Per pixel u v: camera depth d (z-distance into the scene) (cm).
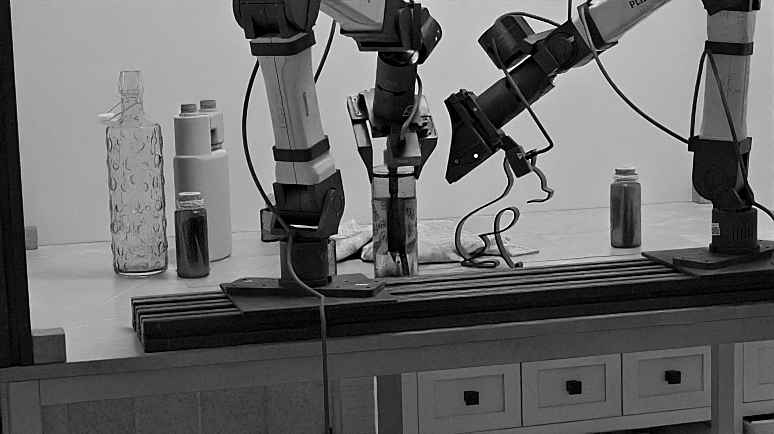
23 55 282.3
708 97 224.8
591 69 307.8
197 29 289.0
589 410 353.8
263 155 294.8
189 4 288.0
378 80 231.7
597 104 309.0
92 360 199.6
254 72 212.2
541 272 226.8
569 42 230.7
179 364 202.2
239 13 205.1
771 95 298.6
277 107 208.0
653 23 309.5
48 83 284.0
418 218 303.5
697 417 360.9
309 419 317.4
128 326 218.3
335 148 297.9
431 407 344.0
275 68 205.9
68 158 286.5
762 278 221.2
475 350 212.4
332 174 212.7
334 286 211.7
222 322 204.0
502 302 212.6
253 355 204.3
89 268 263.2
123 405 308.4
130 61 286.9
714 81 224.1
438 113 301.7
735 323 220.9
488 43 237.1
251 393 314.7
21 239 195.5
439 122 302.0
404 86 230.8
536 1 303.4
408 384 341.8
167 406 309.6
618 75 309.2
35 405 199.5
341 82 296.5
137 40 286.7
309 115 209.1
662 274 221.4
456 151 237.8
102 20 284.8
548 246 269.8
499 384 348.1
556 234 280.8
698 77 223.5
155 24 287.1
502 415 348.5
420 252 256.8
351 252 262.1
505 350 213.4
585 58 231.7
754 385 363.7
